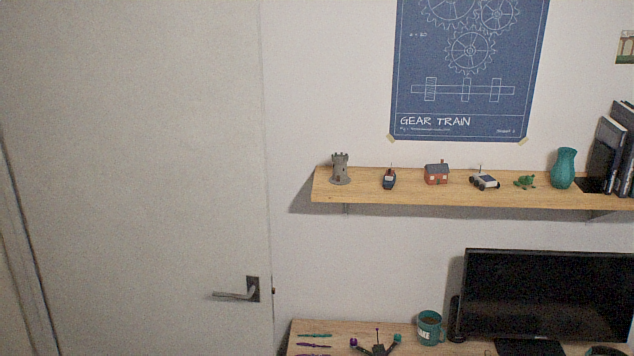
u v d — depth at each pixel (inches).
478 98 62.76
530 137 64.45
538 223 69.33
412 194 60.40
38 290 76.31
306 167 68.15
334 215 70.86
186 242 66.94
